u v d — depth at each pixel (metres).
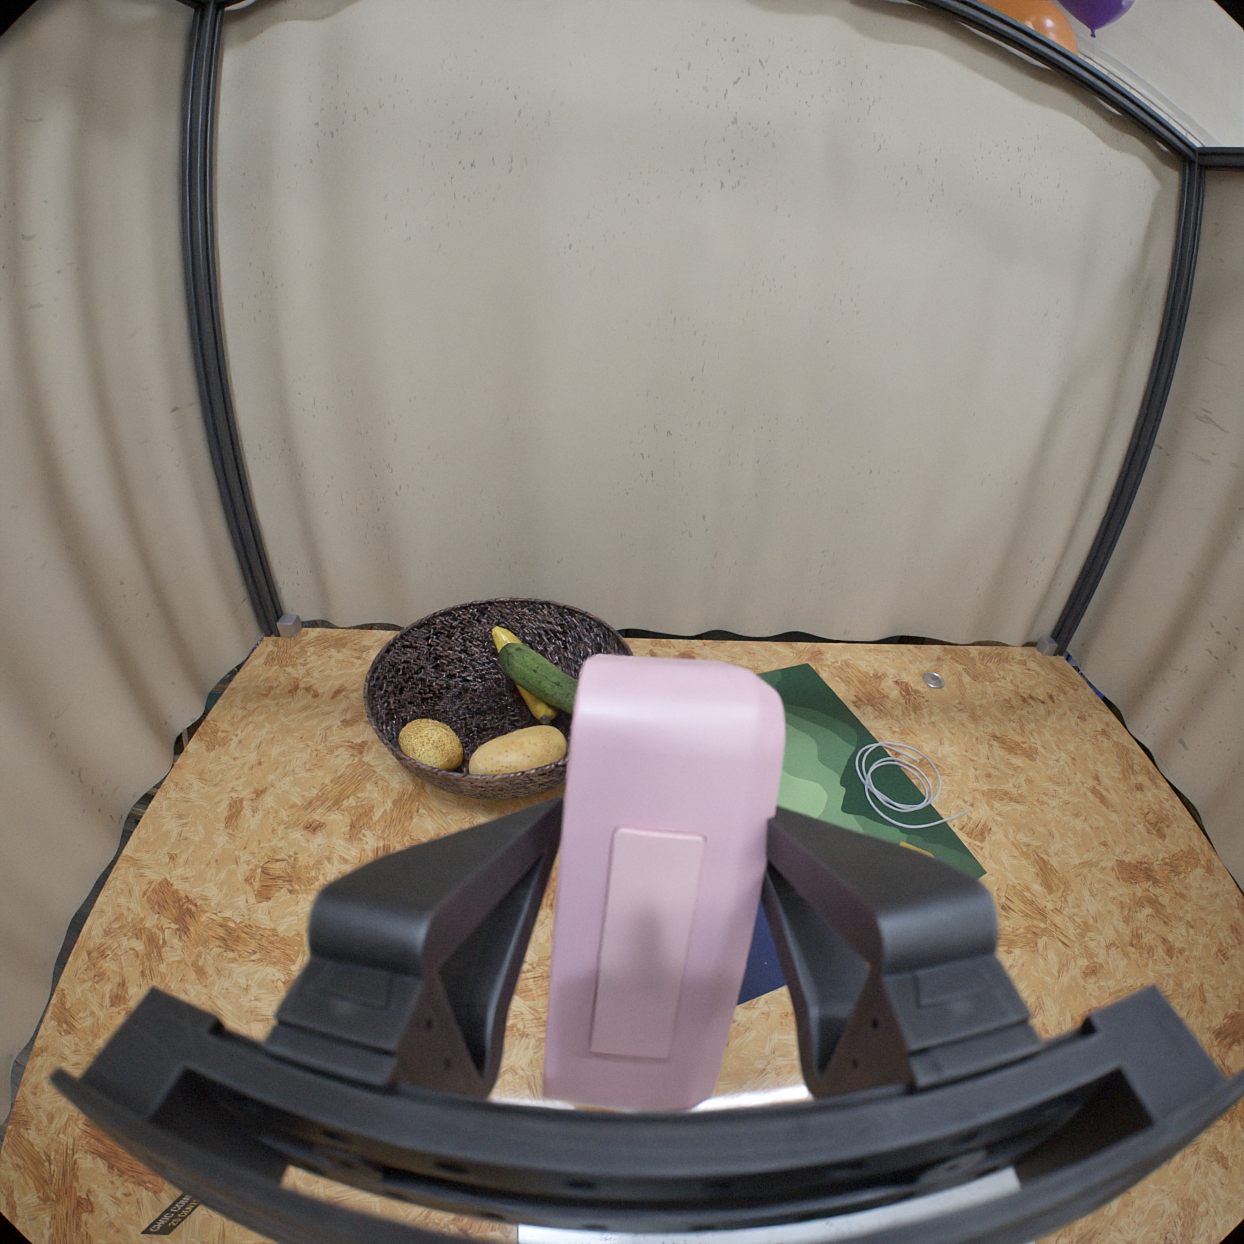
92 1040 0.227
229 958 0.342
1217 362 0.420
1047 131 0.369
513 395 0.602
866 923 0.064
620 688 0.115
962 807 0.541
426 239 0.490
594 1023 0.106
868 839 0.090
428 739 0.527
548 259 0.505
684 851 0.106
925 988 0.054
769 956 0.404
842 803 0.549
